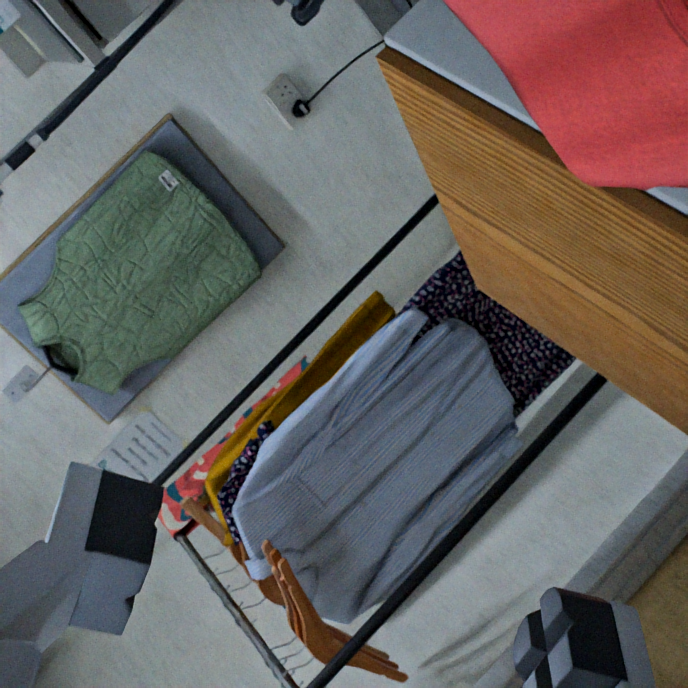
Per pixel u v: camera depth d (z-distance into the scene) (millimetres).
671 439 2512
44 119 2952
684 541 2392
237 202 3336
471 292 2657
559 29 734
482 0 768
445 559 2700
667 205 1253
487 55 1425
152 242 3205
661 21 645
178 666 3068
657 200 1262
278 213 3450
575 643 176
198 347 3448
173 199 3206
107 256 3162
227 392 3525
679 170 742
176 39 3193
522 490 2700
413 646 2565
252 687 2815
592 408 2748
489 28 798
